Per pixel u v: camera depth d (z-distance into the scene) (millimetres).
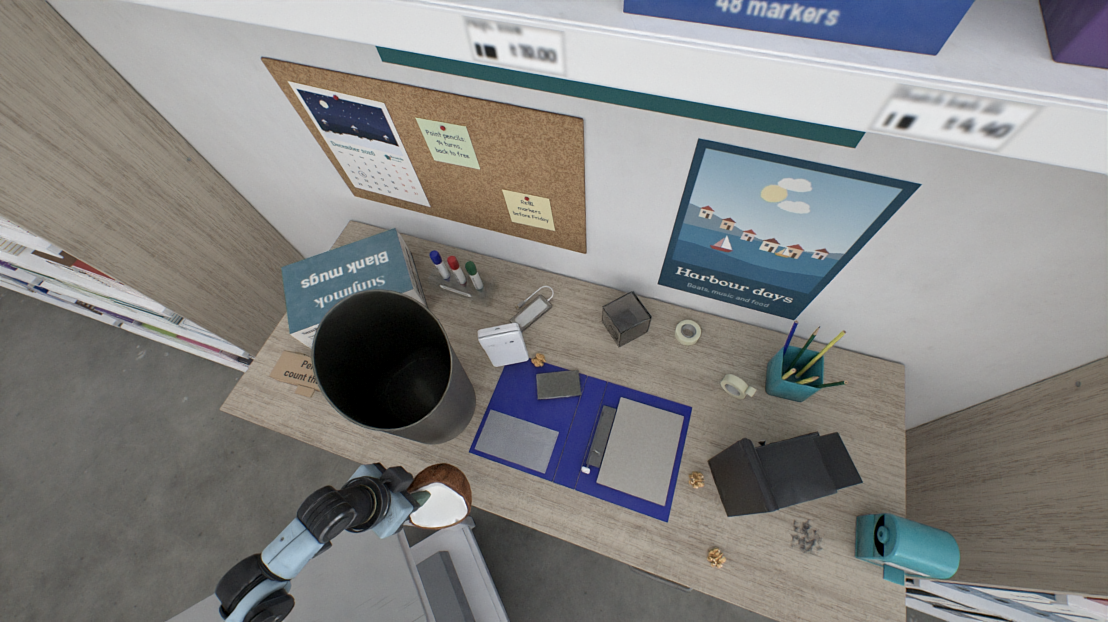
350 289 1005
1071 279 661
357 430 968
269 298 1537
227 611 490
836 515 850
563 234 967
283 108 918
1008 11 254
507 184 882
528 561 1626
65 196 965
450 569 1446
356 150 946
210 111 1014
